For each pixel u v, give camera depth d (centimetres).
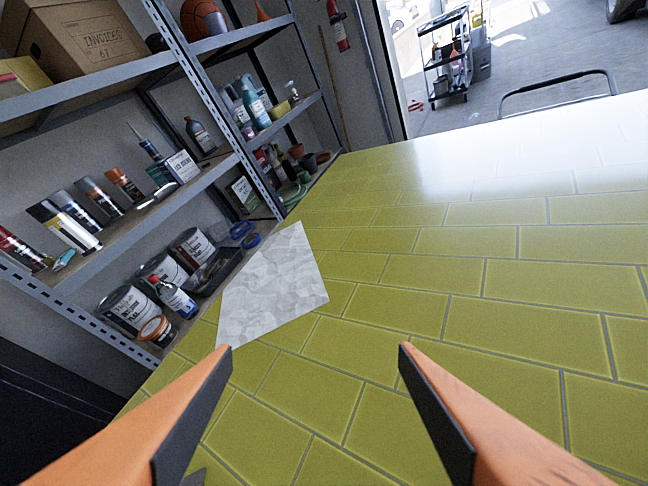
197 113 156.6
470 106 301.4
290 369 35.1
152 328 102.0
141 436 6.7
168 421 7.2
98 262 83.6
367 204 59.2
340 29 179.2
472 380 26.0
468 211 44.4
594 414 21.0
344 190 69.2
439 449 8.1
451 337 29.9
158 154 131.8
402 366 11.5
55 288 75.8
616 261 29.0
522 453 6.2
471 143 61.2
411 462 23.2
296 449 27.6
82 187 108.5
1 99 69.6
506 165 49.7
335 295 42.0
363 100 211.8
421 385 9.5
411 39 620.3
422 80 480.6
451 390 8.6
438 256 39.6
